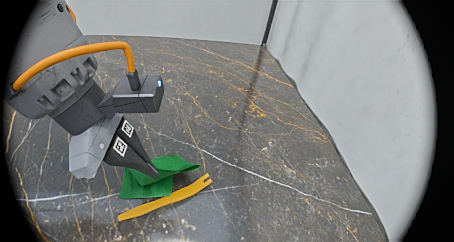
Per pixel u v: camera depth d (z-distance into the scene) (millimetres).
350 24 453
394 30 326
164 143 439
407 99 312
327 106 549
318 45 577
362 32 412
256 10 1049
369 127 400
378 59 374
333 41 515
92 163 179
